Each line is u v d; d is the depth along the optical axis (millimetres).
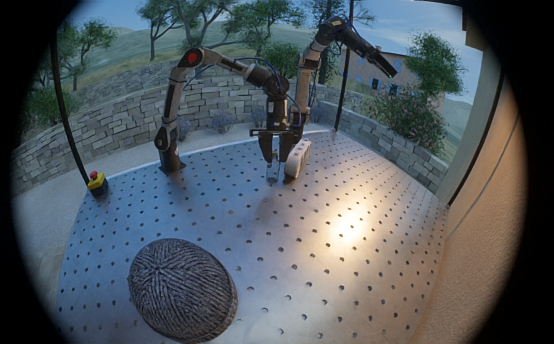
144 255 174
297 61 560
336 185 562
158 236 341
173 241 219
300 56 524
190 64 335
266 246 353
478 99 582
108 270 212
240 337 186
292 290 271
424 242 340
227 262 311
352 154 790
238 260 318
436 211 459
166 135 450
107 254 242
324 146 825
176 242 218
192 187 490
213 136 3184
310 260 328
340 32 310
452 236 402
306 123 757
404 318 178
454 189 747
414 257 304
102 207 351
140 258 170
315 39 391
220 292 192
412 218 431
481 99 486
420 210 465
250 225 398
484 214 207
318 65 547
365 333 177
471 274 142
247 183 530
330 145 847
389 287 251
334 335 187
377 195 528
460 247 279
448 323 108
